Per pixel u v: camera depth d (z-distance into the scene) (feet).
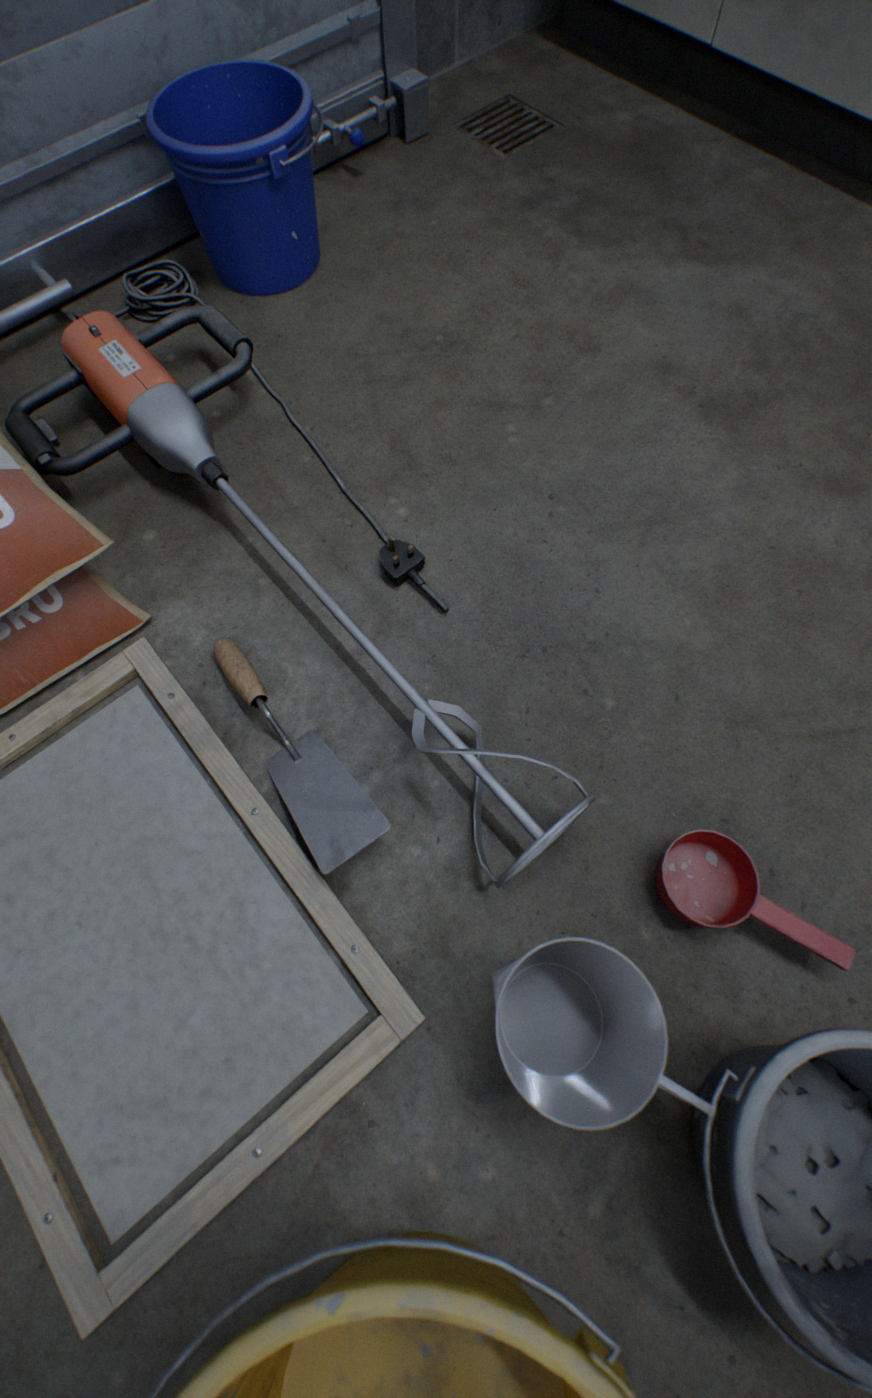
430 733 2.364
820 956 1.898
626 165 3.694
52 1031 2.018
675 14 3.557
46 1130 1.916
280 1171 1.850
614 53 4.141
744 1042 1.928
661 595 2.554
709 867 2.124
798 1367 1.637
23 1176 1.822
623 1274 1.725
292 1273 1.181
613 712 2.366
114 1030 2.012
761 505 2.706
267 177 2.872
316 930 2.108
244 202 2.933
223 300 3.377
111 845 2.245
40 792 2.334
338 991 2.028
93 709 2.462
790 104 3.584
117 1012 2.032
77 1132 1.907
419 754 2.334
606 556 2.638
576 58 4.178
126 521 2.819
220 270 3.323
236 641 2.554
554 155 3.763
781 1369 1.637
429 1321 1.694
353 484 2.847
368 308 3.303
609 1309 1.698
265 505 2.821
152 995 2.047
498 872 2.156
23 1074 1.977
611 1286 1.717
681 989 1.992
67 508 2.174
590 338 3.147
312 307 3.325
